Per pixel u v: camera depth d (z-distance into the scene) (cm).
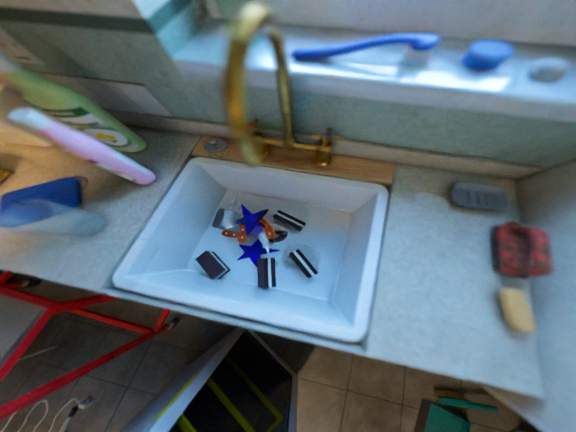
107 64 39.4
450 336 36.1
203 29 38.8
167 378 105.1
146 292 41.2
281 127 48.5
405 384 102.1
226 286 52.6
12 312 46.6
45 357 110.0
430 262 41.5
